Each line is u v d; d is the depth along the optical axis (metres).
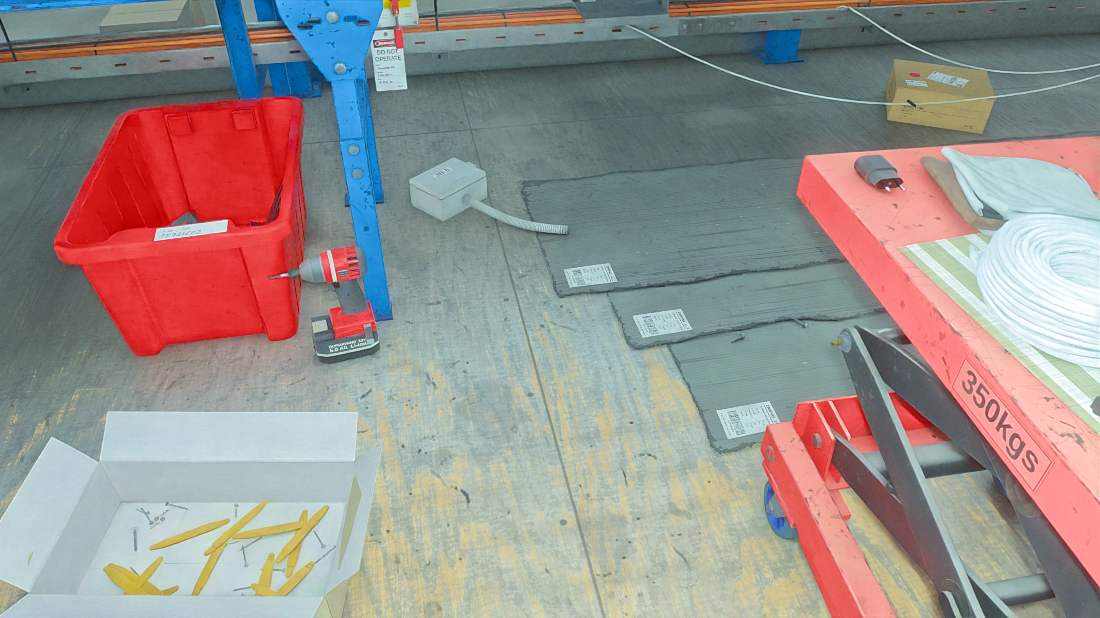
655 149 2.306
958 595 0.843
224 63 1.861
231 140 1.855
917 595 1.192
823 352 1.618
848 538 1.032
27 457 1.384
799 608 1.175
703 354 1.610
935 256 0.795
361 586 1.198
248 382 1.539
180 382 1.536
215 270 1.513
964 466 1.088
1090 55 2.957
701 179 2.162
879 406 0.973
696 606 1.177
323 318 1.576
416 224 1.983
